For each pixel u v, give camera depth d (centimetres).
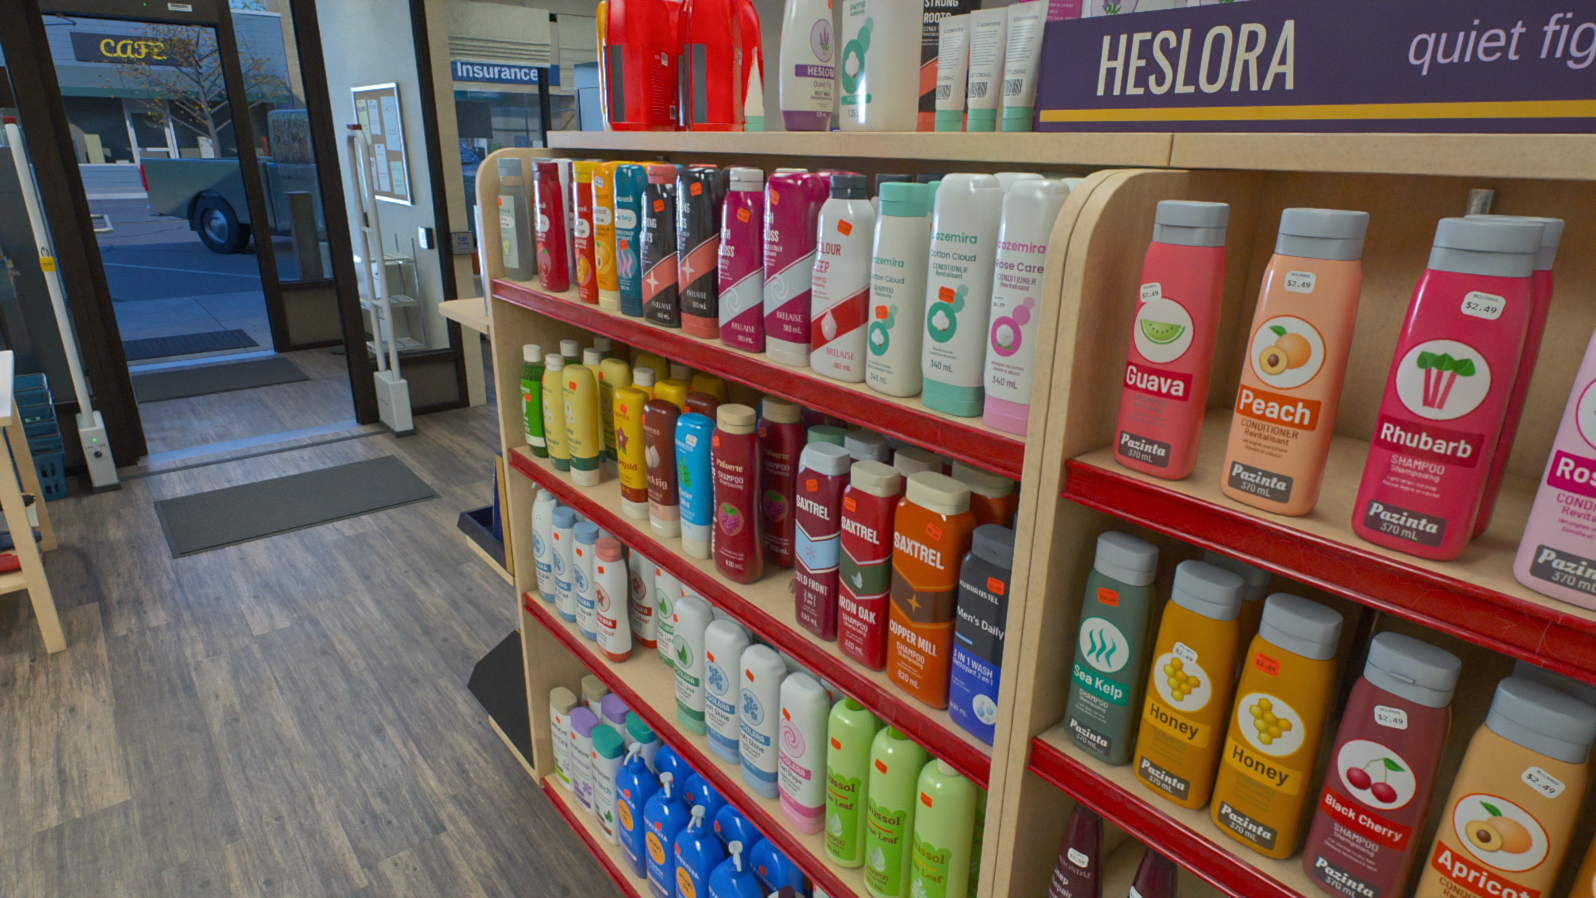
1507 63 58.6
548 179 143.7
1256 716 67.5
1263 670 66.3
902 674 98.5
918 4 102.0
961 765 92.1
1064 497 74.5
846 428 126.9
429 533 353.6
